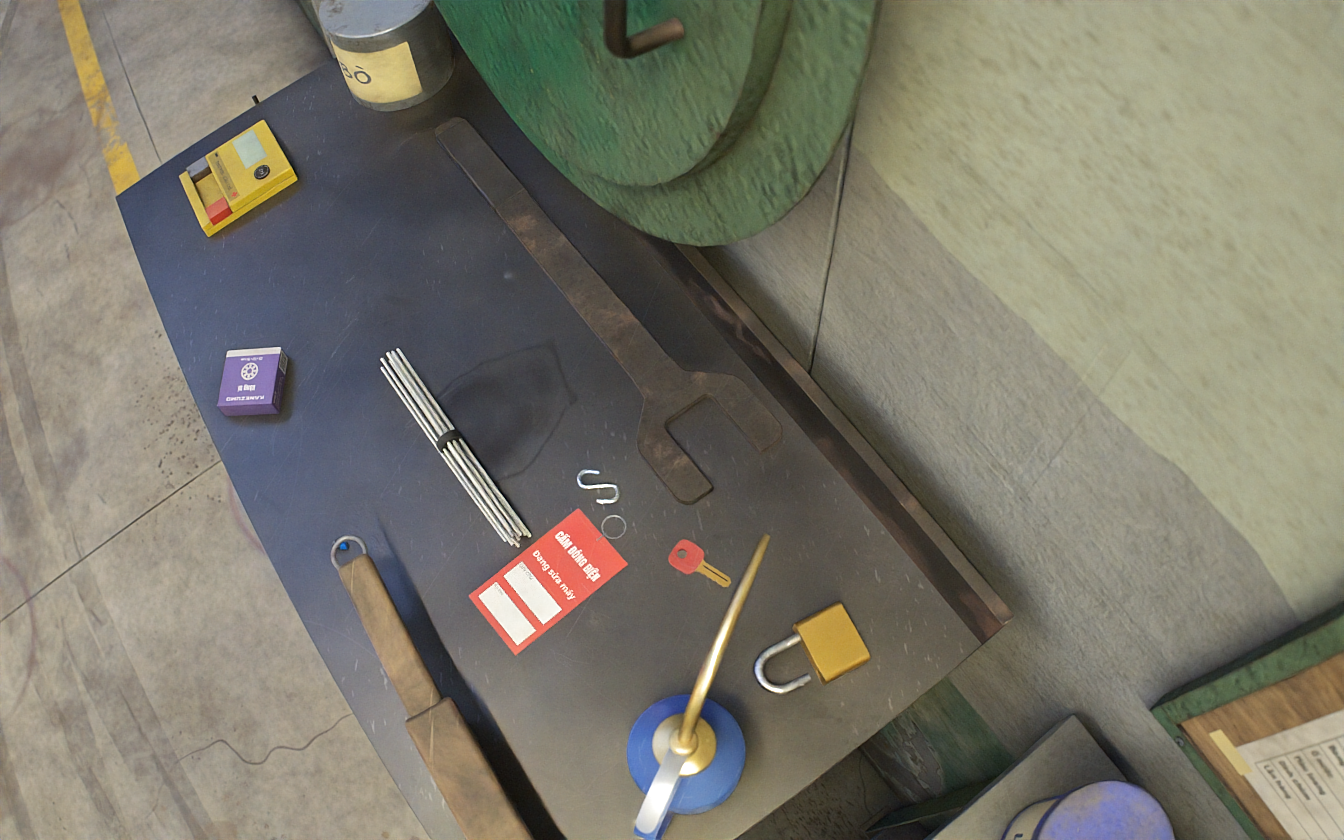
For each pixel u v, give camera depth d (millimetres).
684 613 733
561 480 782
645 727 618
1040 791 671
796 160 513
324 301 864
